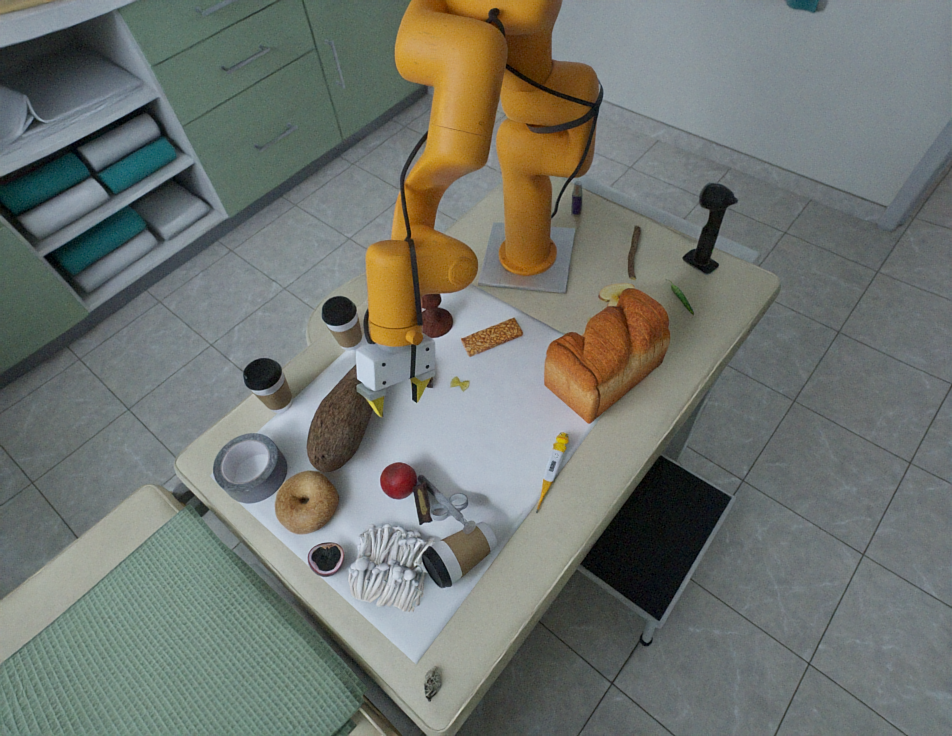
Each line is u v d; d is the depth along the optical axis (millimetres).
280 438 1093
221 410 1974
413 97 2881
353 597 924
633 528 1450
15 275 1875
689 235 1413
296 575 952
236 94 2131
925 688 1407
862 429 1772
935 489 1657
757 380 1892
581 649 1491
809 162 2251
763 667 1440
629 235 1326
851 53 1945
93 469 1882
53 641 905
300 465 1059
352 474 1041
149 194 2457
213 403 1992
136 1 1766
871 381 1860
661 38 2313
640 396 1090
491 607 902
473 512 986
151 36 1832
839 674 1423
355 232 2418
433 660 867
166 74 1913
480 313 1228
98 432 1959
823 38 1966
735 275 1239
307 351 1209
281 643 874
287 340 2123
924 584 1524
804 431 1782
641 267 1269
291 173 2473
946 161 2013
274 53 2156
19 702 861
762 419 1814
